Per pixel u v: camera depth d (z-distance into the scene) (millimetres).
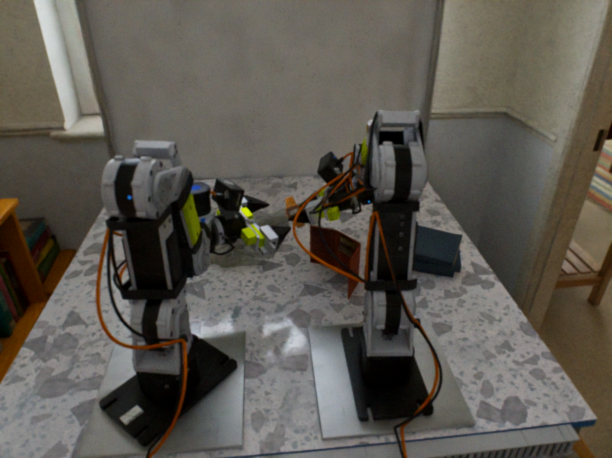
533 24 1519
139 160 619
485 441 729
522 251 1683
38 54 1399
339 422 746
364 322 795
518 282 1690
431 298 1030
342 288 1058
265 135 1502
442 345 906
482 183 1866
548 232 1530
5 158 1550
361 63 1419
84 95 1636
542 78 1495
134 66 1346
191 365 766
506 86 1664
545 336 1965
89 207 1687
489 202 1906
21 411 762
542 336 1965
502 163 1783
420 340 906
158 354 757
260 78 1405
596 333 1980
